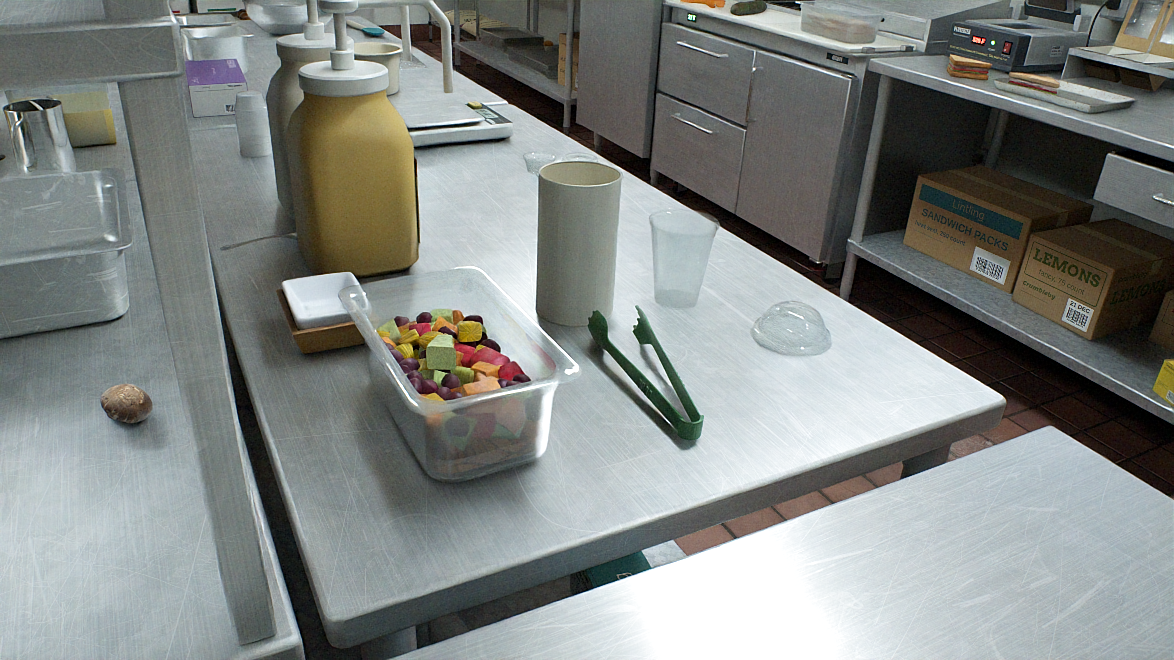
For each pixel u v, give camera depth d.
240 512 0.560
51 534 0.699
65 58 0.399
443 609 0.686
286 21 2.667
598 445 0.846
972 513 0.776
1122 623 0.661
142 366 0.938
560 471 0.807
